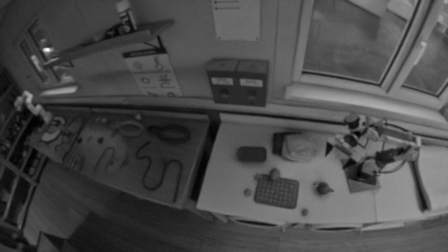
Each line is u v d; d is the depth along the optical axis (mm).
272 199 920
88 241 1300
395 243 1416
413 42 611
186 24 699
